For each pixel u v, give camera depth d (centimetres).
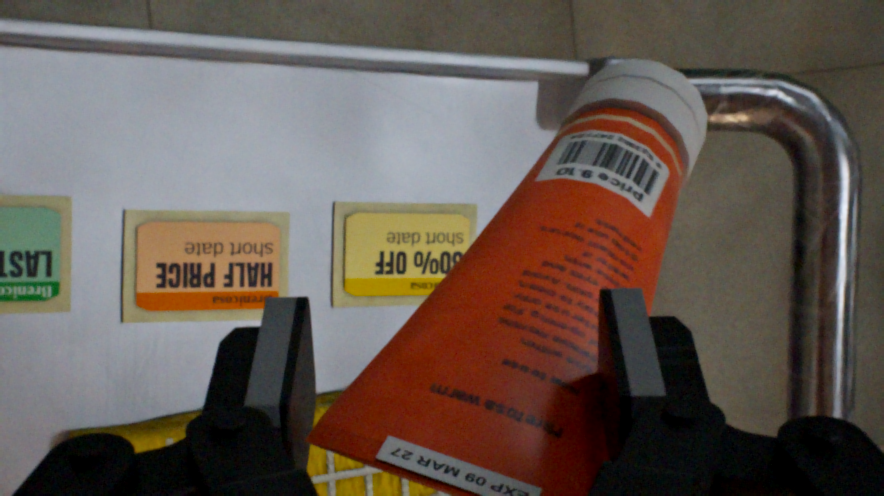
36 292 53.3
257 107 57.1
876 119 195.4
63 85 53.6
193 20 152.1
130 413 55.3
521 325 29.1
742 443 24.1
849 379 64.4
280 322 26.9
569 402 28.0
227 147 56.6
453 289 30.0
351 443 26.5
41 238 53.3
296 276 58.1
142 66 54.9
